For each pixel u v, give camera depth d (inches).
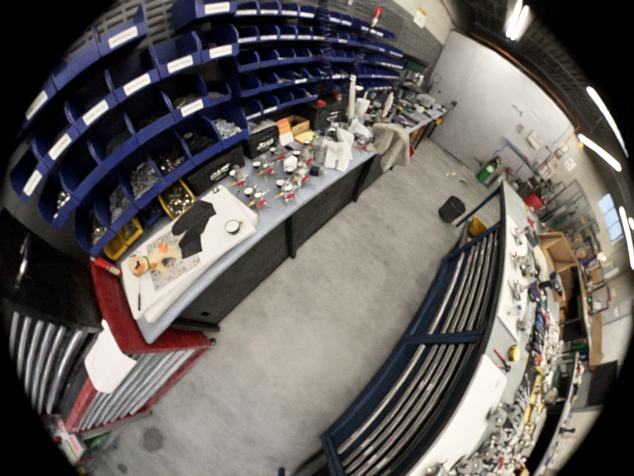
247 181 32.97
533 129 48.28
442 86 80.53
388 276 63.18
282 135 37.40
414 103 74.52
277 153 33.55
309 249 64.10
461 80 66.09
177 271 21.30
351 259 64.32
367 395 42.52
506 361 19.00
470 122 84.22
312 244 65.04
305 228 57.66
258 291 56.03
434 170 97.92
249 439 35.52
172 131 20.64
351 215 72.44
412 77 67.58
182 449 27.87
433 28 34.80
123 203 17.80
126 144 11.69
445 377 25.29
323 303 56.88
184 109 15.09
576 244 55.92
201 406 37.70
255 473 29.27
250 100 27.08
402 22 27.38
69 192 7.39
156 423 29.91
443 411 18.76
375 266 64.24
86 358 9.86
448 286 52.47
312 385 45.95
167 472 19.54
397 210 77.06
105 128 10.91
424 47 47.44
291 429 39.01
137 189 18.53
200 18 6.22
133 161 19.23
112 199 17.20
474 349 23.58
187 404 36.84
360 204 75.55
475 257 45.03
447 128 101.62
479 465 8.27
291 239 48.98
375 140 42.67
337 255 64.35
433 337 38.82
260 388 43.73
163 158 22.11
